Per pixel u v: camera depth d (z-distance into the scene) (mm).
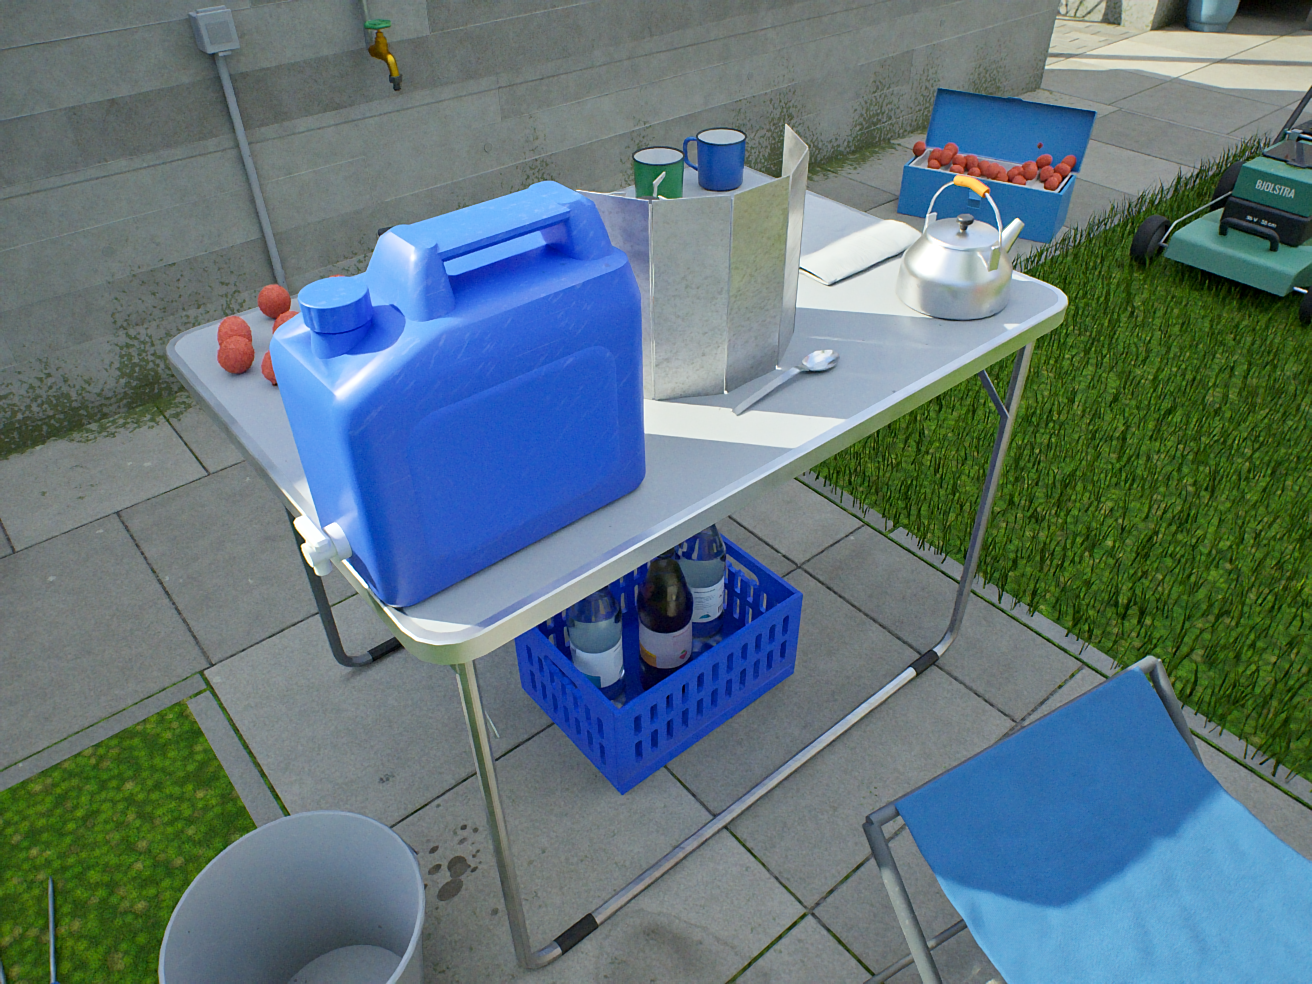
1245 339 2497
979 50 3888
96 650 1769
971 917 936
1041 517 2012
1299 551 1881
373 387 737
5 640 1792
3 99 1933
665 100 2996
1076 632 1767
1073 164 3067
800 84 3335
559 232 845
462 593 888
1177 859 991
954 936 1332
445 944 1334
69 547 1992
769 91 3257
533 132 2749
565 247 848
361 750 1589
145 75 2070
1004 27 3922
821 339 1237
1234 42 4824
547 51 2655
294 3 2191
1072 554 1929
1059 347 2554
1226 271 2697
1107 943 925
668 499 989
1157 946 923
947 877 954
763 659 1592
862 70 3502
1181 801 1036
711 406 1121
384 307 786
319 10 2232
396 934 1293
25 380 2203
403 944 1292
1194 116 3970
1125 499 1990
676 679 1442
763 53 3161
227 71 2150
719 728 1612
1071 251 3002
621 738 1421
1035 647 1740
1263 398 2323
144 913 1376
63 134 2025
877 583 1873
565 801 1507
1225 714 1595
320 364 765
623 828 1469
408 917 1238
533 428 852
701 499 989
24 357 2179
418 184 2597
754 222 1032
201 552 1974
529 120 2722
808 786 1523
